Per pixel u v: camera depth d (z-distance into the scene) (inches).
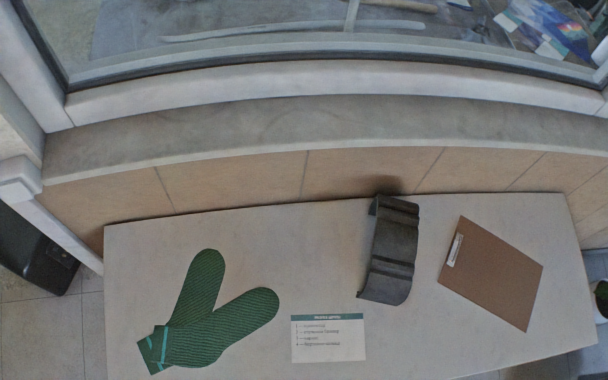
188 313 31.54
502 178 31.73
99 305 60.71
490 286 32.18
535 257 32.95
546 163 28.83
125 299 31.89
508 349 31.14
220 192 30.82
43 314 60.31
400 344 31.26
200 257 32.47
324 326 31.50
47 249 50.95
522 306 31.81
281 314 31.73
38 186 23.18
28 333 59.61
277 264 32.57
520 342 31.26
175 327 31.15
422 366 30.88
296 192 32.24
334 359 30.96
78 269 61.92
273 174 29.00
